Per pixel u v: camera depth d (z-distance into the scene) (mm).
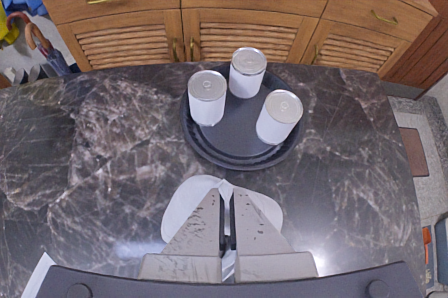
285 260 68
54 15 499
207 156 516
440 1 709
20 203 472
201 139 570
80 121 565
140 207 504
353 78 686
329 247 500
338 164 574
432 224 1250
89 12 526
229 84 597
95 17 550
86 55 694
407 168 588
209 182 137
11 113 559
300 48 727
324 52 743
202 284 50
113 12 545
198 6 566
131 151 547
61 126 556
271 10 584
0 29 637
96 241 467
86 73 621
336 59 773
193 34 663
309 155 577
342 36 669
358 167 576
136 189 517
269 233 82
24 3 607
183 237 80
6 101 572
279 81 608
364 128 621
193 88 481
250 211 94
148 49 716
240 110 594
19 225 452
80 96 592
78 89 600
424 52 1089
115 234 477
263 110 495
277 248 75
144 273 64
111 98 595
